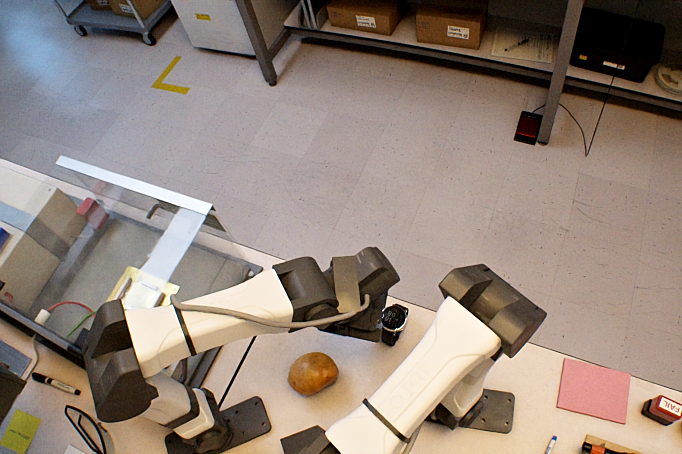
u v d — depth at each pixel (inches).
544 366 33.44
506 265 75.52
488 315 20.21
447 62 99.69
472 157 86.69
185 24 106.63
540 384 32.88
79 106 112.87
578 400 31.66
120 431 35.79
